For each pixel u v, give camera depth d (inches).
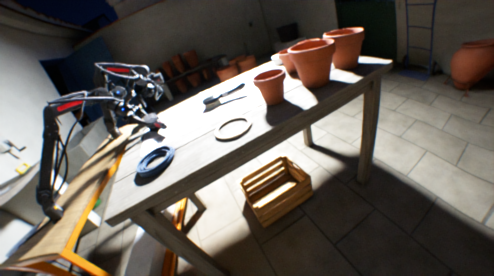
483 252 21.70
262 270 35.05
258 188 52.43
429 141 44.78
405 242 28.78
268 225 43.32
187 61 172.30
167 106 162.86
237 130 22.45
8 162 46.99
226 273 34.16
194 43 179.03
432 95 60.14
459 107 48.97
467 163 33.63
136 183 19.91
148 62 167.92
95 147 84.14
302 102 23.13
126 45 152.41
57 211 20.27
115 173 90.40
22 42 71.48
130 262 33.93
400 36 83.48
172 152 21.89
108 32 140.00
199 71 193.60
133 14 143.20
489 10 47.69
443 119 48.45
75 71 118.72
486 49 43.72
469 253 22.05
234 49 199.22
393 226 32.46
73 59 114.17
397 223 32.54
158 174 20.01
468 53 46.68
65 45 116.58
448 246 23.87
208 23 175.95
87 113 137.17
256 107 26.20
